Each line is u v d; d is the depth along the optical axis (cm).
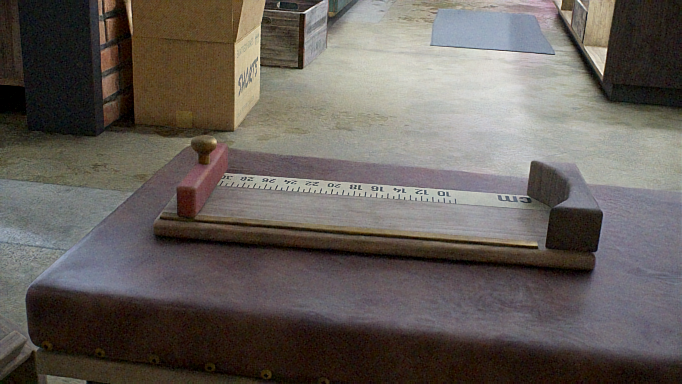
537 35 433.8
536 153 241.5
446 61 361.0
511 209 73.6
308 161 87.7
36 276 154.1
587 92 318.4
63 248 165.9
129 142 232.2
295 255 65.8
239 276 61.9
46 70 231.2
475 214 72.1
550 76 342.5
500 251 65.6
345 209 71.7
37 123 237.0
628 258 68.4
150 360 59.0
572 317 58.5
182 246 66.3
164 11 236.3
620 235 72.9
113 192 195.9
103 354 59.5
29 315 59.8
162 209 73.3
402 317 57.3
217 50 239.6
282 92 294.7
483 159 233.7
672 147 254.2
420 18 472.6
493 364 55.1
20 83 243.7
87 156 219.3
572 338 55.7
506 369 55.1
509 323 57.2
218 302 58.1
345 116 268.9
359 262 65.2
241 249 66.3
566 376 54.6
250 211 70.2
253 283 60.9
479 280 63.2
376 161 227.3
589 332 56.6
